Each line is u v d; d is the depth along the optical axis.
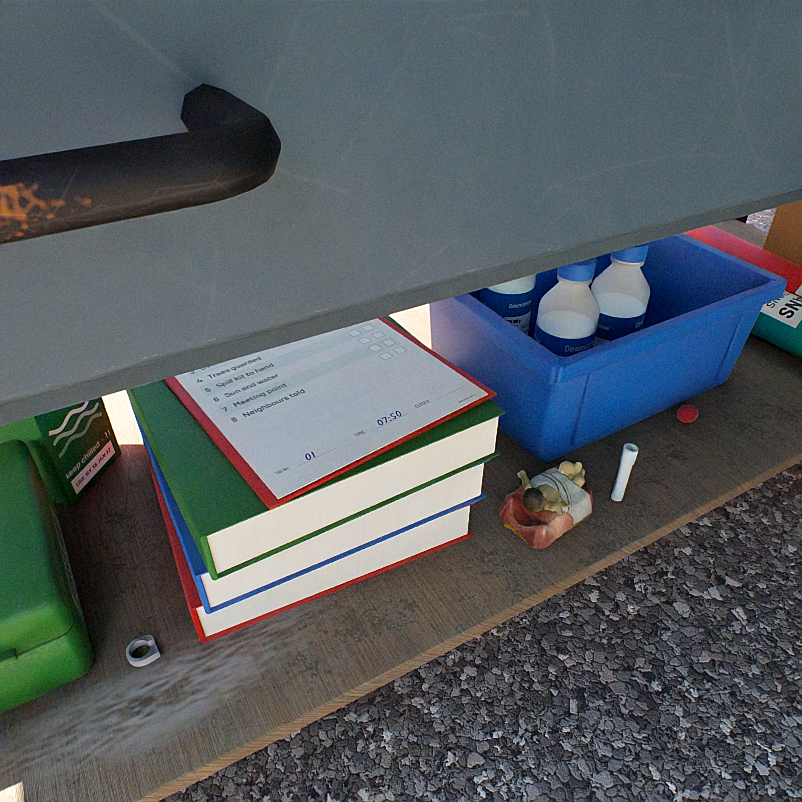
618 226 0.216
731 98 0.209
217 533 0.458
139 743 0.480
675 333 0.680
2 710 0.492
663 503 0.673
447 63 0.155
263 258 0.159
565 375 0.618
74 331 0.145
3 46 0.112
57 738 0.483
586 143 0.190
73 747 0.477
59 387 0.152
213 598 0.510
